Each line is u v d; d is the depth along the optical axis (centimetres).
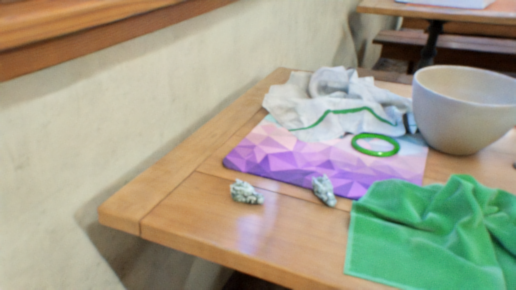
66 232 68.5
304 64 169.0
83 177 69.1
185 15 80.1
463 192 59.4
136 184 70.2
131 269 87.9
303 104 91.4
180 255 106.7
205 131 87.7
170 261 102.6
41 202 62.6
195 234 59.8
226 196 67.9
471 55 256.4
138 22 68.5
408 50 267.8
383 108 97.2
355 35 249.9
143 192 68.3
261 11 119.1
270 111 94.3
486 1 198.7
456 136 76.8
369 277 53.8
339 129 86.3
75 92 63.6
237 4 104.9
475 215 57.8
